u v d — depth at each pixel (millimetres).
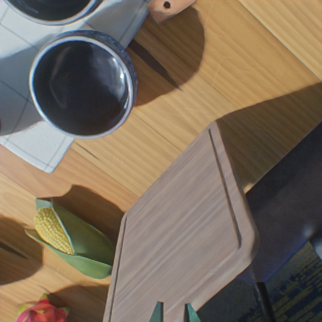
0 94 529
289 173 881
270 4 484
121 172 575
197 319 227
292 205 914
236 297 1624
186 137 553
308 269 1566
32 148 559
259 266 984
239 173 575
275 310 1650
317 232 956
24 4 435
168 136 552
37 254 633
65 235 555
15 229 614
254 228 307
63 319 632
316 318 1666
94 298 668
